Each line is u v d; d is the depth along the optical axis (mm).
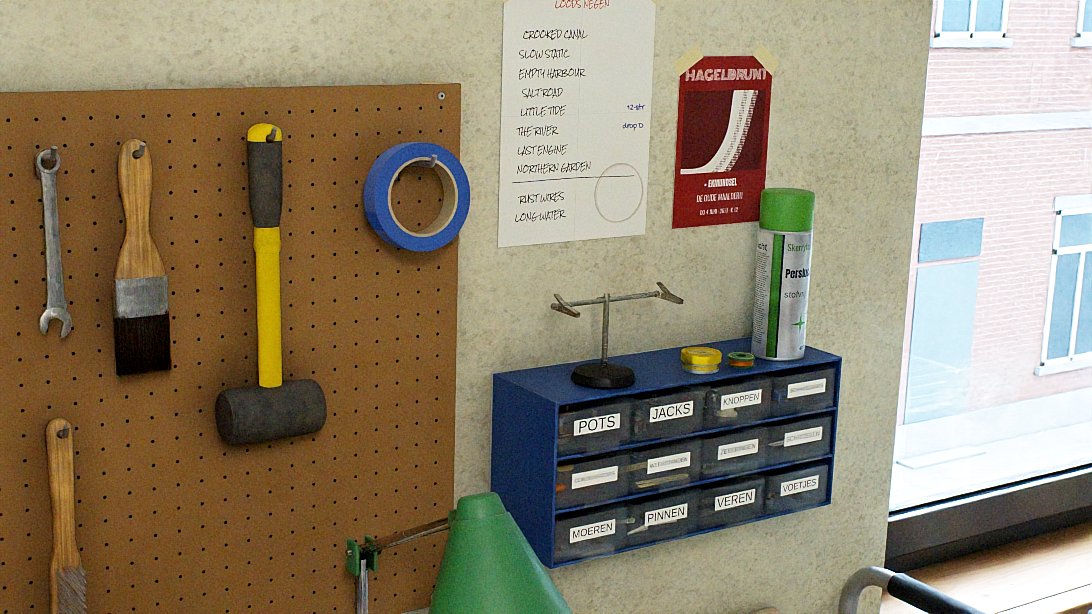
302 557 1614
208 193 1471
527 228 1716
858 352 2063
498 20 1640
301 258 1541
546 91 1692
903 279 2083
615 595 1907
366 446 1630
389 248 1596
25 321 1398
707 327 1900
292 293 1543
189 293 1481
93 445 1459
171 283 1469
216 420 1504
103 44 1409
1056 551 2617
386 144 1568
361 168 1558
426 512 1691
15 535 1434
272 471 1573
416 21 1585
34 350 1408
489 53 1642
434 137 1598
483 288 1701
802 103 1912
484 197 1677
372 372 1615
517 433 1693
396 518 1671
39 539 1448
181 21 1446
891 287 2073
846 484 2104
